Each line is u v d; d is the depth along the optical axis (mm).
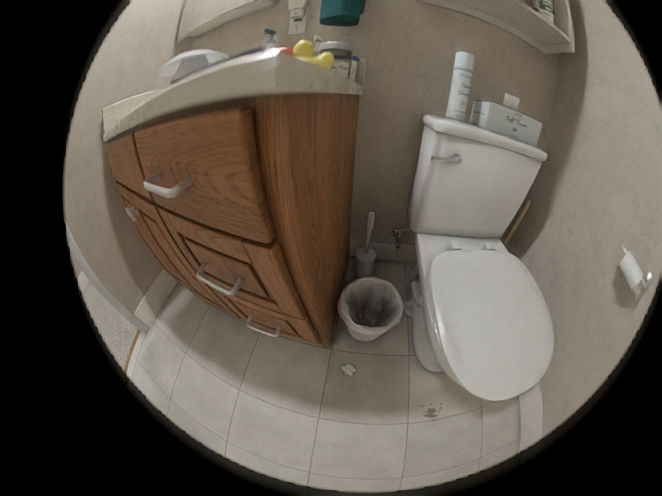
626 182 137
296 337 415
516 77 451
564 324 255
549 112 482
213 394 176
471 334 255
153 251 359
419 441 156
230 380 273
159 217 199
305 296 268
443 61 479
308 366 433
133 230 308
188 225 184
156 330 245
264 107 120
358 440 176
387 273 874
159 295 378
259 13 391
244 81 92
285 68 99
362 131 634
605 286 150
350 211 780
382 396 353
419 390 368
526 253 603
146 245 376
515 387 118
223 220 163
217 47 447
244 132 115
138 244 327
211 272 258
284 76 101
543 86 435
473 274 394
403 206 784
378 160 686
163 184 150
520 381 125
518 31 339
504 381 141
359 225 859
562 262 384
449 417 236
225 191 141
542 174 567
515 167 438
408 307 689
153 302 322
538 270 500
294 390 332
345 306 477
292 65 106
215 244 193
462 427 174
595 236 256
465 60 372
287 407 260
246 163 126
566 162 425
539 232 549
